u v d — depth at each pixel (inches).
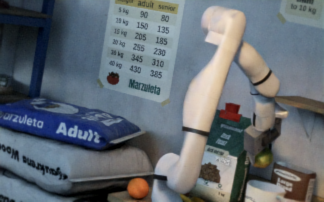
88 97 146.36
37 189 122.36
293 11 120.58
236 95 126.87
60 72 150.73
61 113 124.85
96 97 145.15
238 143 116.31
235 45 82.55
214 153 116.33
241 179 115.76
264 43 123.74
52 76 152.03
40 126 122.61
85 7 146.78
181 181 82.27
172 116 134.63
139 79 138.90
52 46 152.02
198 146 82.68
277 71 122.35
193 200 111.09
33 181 122.70
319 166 118.08
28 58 156.06
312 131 118.76
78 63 147.88
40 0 153.99
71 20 148.95
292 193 111.62
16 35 157.34
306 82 119.35
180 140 133.62
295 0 120.37
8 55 156.88
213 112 82.93
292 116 120.79
